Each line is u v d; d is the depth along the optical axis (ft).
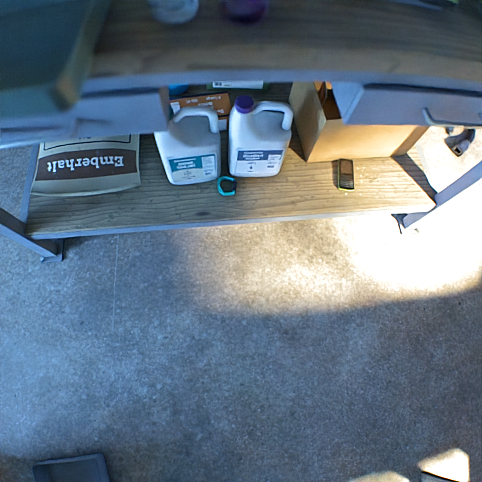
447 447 3.106
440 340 3.539
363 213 3.355
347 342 3.479
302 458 3.032
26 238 2.960
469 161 4.521
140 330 3.387
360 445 3.100
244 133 2.610
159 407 3.128
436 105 1.643
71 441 2.935
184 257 3.705
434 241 3.991
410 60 1.203
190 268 3.663
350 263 3.810
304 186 3.287
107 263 3.621
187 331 3.416
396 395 3.299
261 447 3.052
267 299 3.593
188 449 3.003
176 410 3.130
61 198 3.068
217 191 3.202
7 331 3.264
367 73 1.445
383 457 3.061
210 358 3.334
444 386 3.352
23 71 0.941
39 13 1.062
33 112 0.866
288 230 3.911
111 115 1.506
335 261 3.807
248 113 2.495
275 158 2.952
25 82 0.923
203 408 3.154
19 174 3.957
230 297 3.575
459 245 3.997
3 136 1.510
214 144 2.669
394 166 3.459
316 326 3.521
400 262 3.856
